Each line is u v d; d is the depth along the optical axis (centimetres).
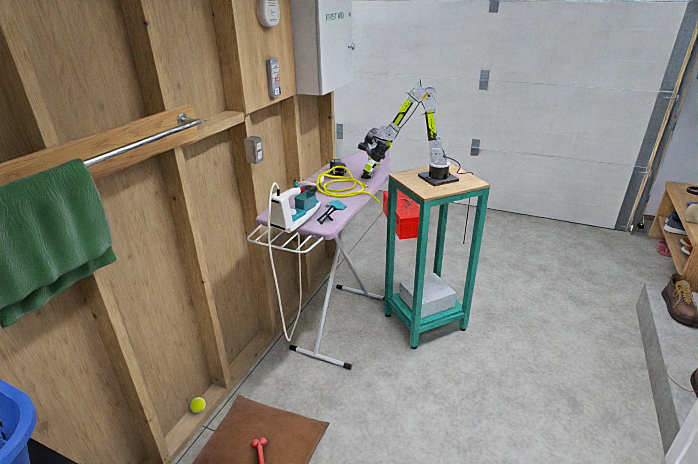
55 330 131.1
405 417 197.6
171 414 187.4
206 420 196.9
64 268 109.7
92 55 125.5
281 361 227.8
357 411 200.7
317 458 181.0
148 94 142.2
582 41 295.9
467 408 201.4
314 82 206.6
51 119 110.0
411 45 341.8
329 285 229.3
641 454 181.0
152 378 172.7
